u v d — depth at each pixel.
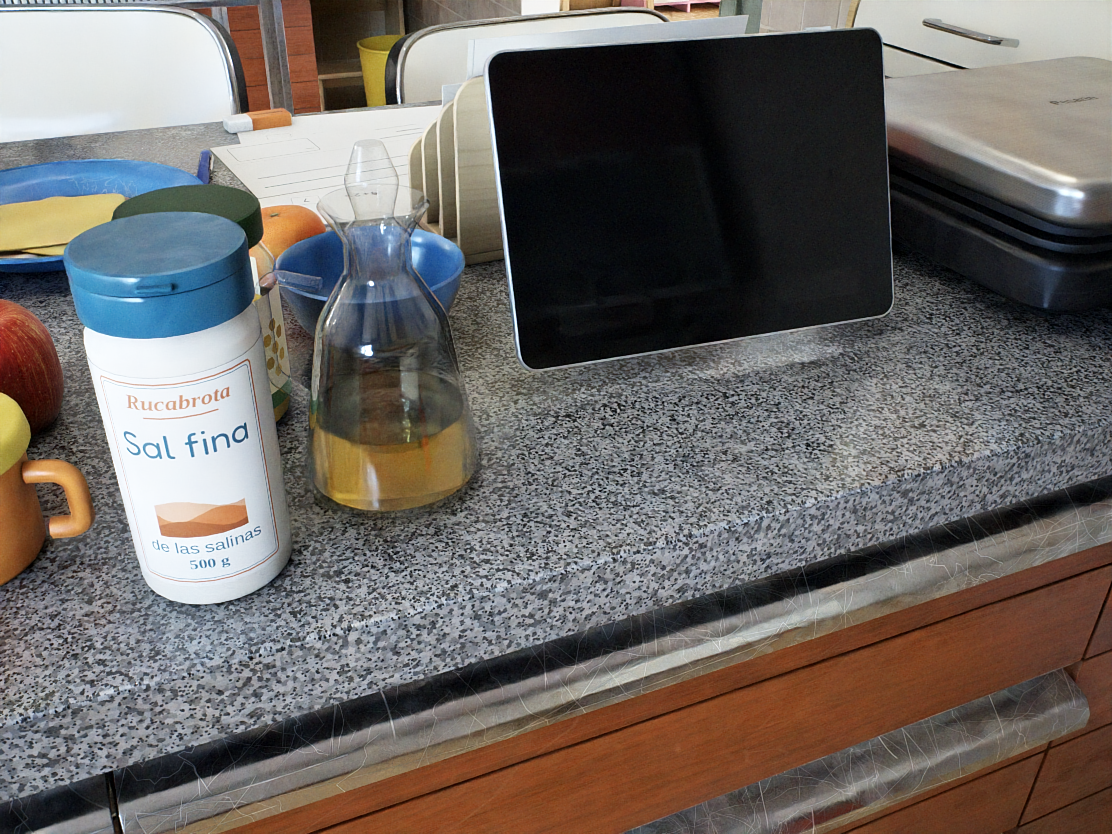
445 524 0.483
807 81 0.602
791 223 0.613
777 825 0.632
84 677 0.399
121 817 0.419
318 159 0.925
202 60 1.306
